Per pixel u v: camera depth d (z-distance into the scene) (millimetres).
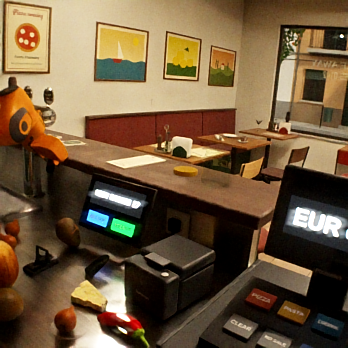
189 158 3061
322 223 625
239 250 960
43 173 1502
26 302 782
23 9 2630
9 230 1069
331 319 570
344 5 4510
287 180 669
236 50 5560
